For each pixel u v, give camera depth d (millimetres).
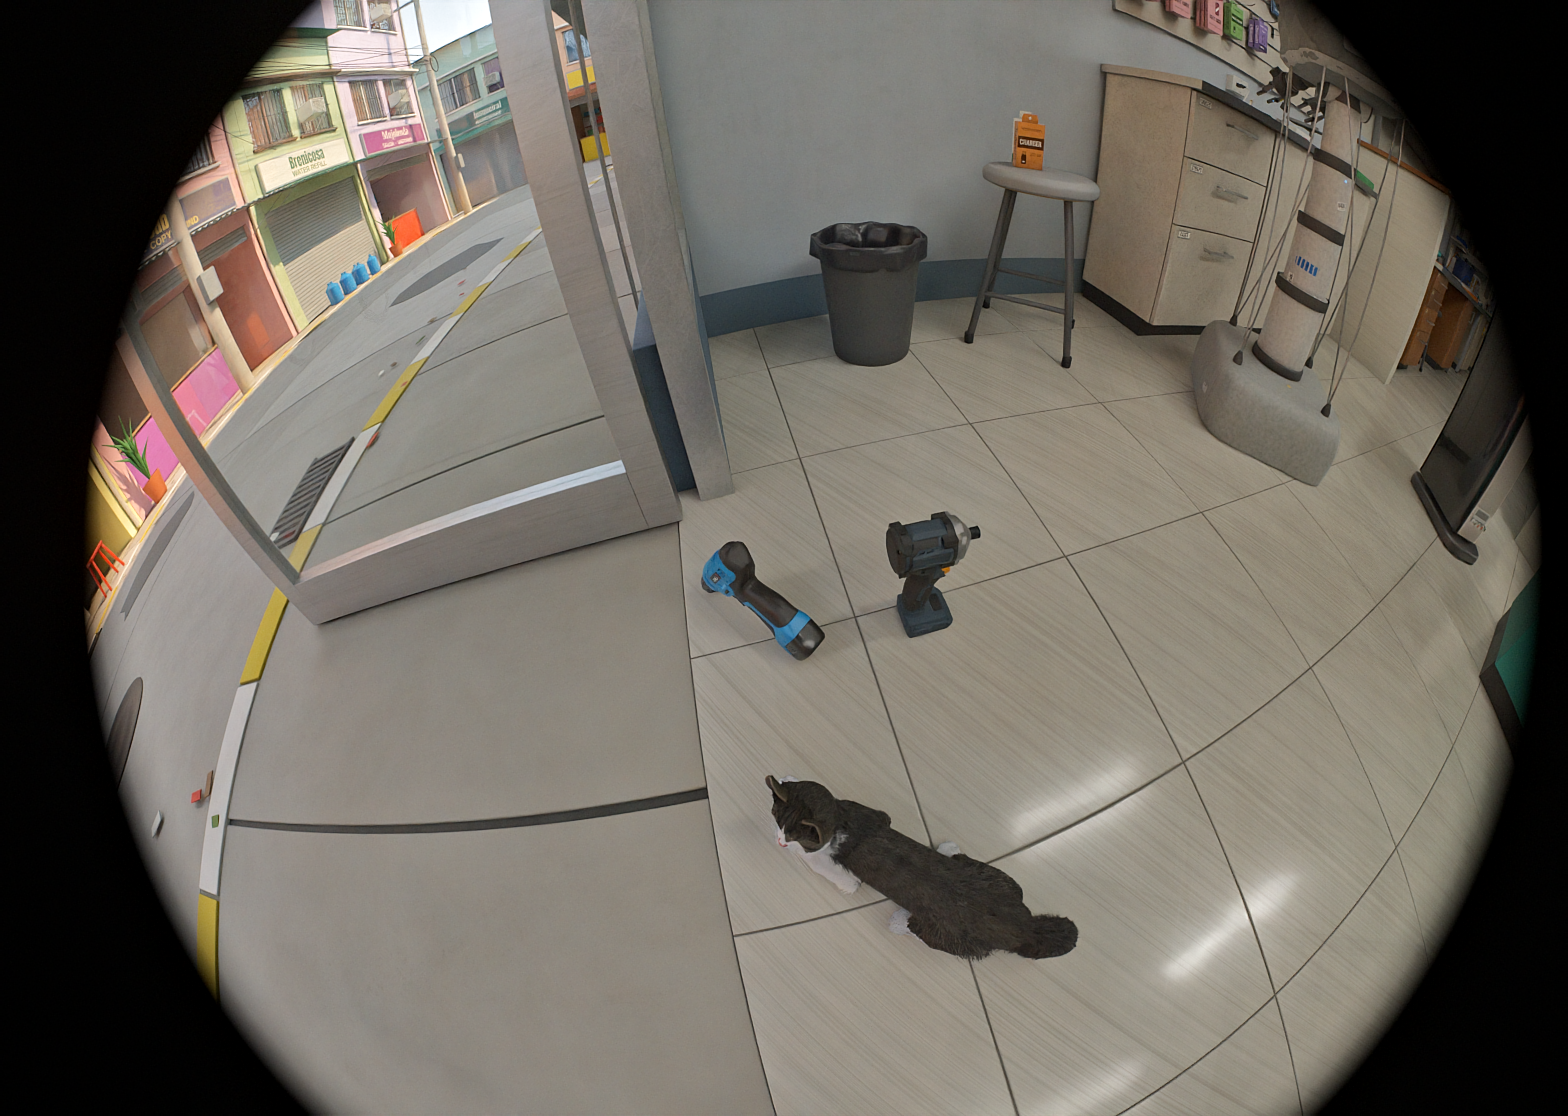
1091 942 448
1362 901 330
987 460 1005
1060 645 722
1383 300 1147
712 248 1277
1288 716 569
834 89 1000
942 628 759
